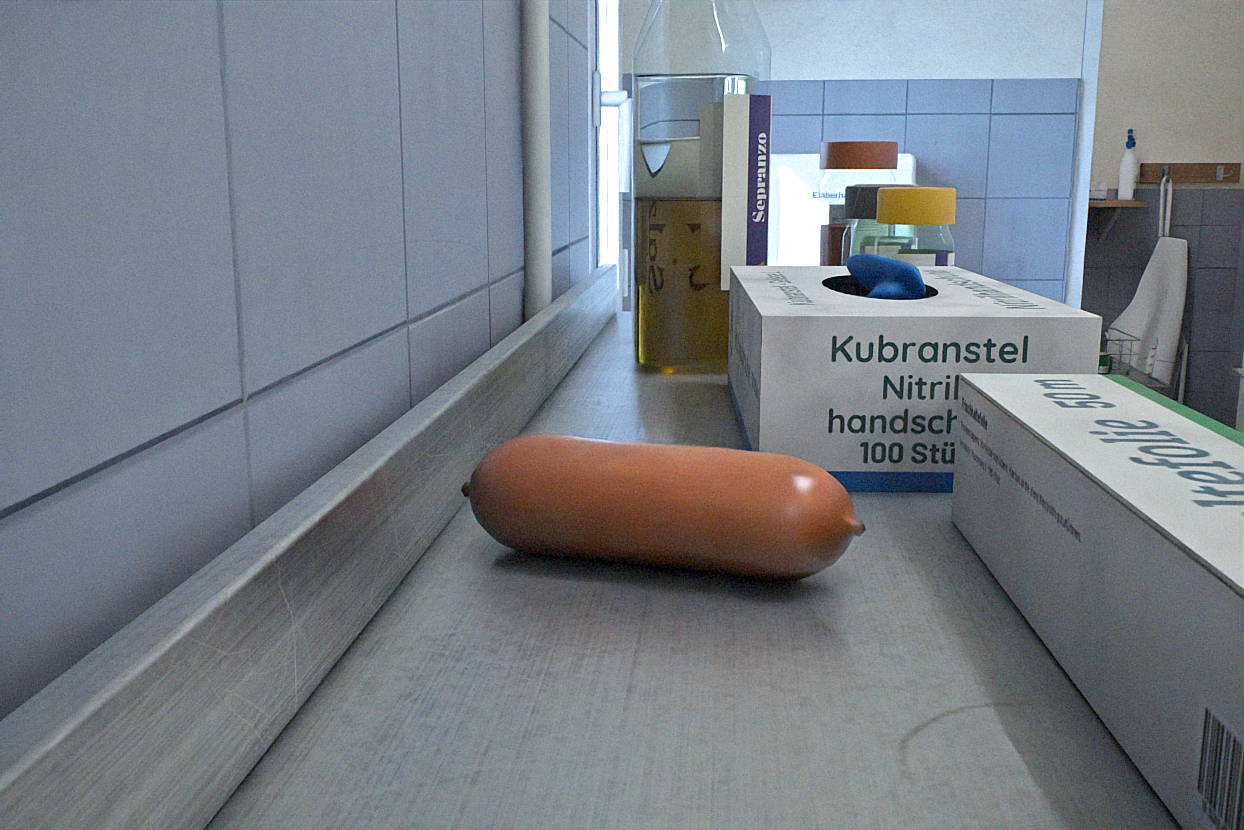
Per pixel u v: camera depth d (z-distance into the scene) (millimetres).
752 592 335
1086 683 265
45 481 209
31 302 203
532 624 311
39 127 205
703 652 293
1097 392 358
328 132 352
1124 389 363
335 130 358
